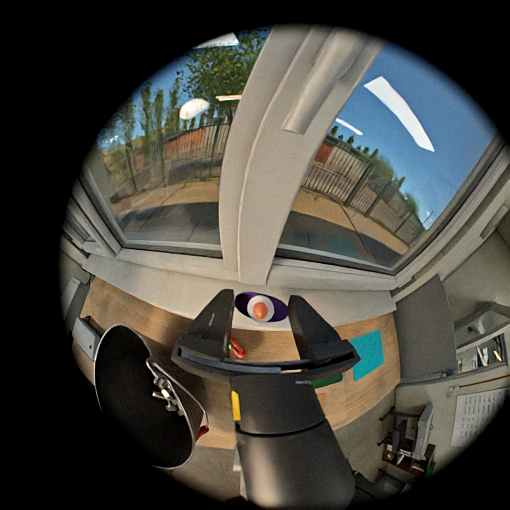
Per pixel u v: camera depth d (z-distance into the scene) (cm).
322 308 35.3
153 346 6.7
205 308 8.6
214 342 5.8
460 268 56.3
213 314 8.5
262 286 32.5
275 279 26.6
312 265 28.8
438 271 37.1
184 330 24.4
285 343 37.8
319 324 11.3
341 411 23.8
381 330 54.6
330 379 31.1
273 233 16.4
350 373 36.7
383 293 50.4
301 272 26.6
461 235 13.2
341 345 8.5
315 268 28.7
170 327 21.3
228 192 11.8
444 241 19.2
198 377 16.0
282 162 8.6
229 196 12.3
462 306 44.7
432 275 39.4
